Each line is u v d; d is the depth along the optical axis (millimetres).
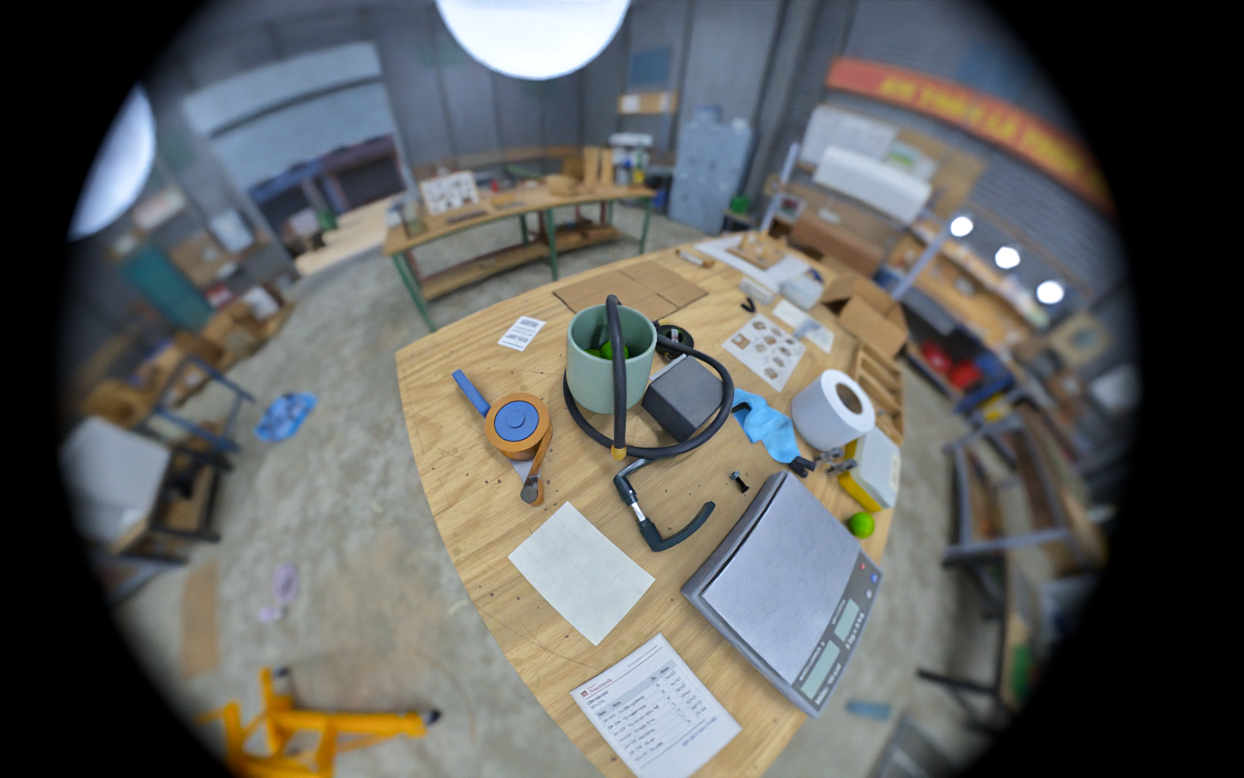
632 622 224
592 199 1737
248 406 1097
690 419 343
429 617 621
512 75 2803
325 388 1312
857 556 207
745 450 385
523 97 3288
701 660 184
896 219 636
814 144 1721
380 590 643
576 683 170
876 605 541
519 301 645
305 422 1110
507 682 501
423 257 2749
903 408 388
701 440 331
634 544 293
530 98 3361
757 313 665
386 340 1660
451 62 2095
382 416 1219
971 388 1272
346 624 497
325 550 678
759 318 648
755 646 155
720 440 399
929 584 494
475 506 315
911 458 1039
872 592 167
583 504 330
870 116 1046
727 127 2167
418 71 1928
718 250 976
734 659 179
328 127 1664
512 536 293
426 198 1398
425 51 1723
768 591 196
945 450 1013
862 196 699
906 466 1007
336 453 1020
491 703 433
